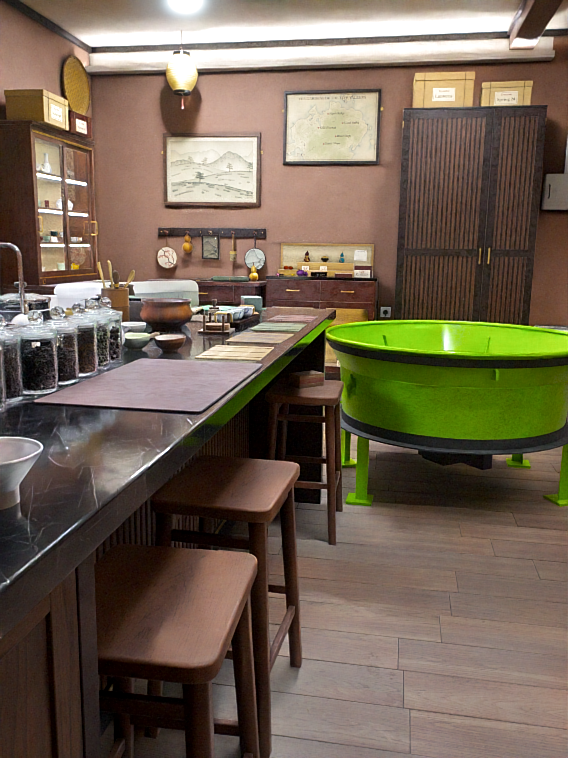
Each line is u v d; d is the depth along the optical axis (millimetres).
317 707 1652
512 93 4976
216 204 5936
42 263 5267
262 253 5919
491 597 2188
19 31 4862
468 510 2917
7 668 595
